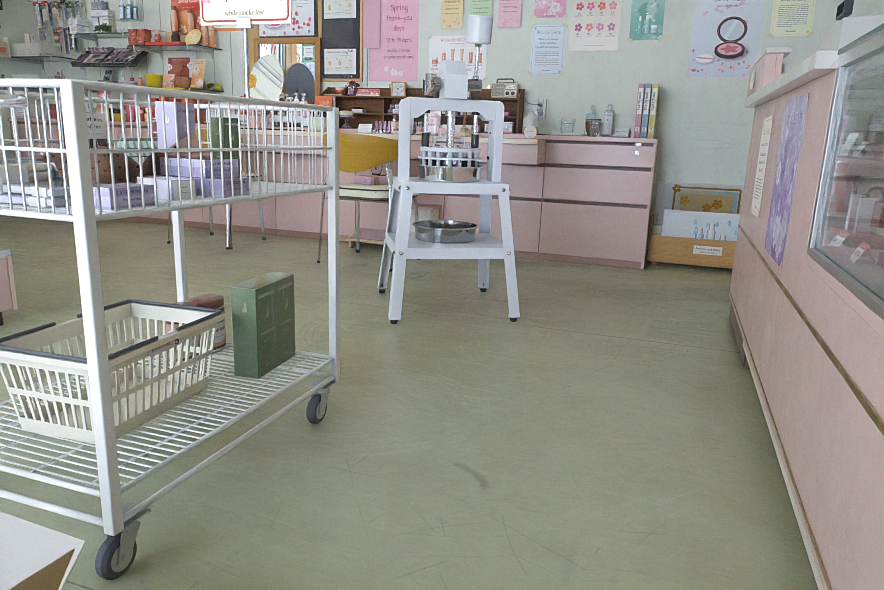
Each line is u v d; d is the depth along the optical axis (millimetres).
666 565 1166
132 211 1009
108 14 5074
